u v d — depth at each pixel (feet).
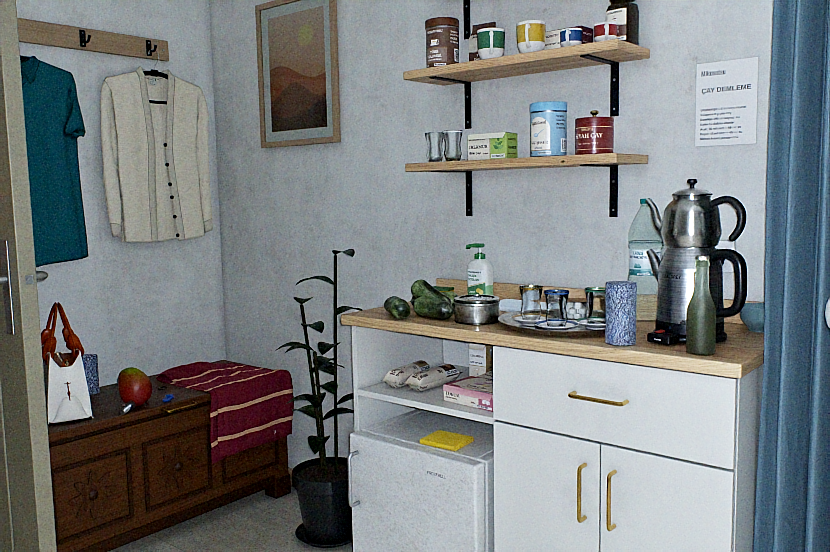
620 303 5.525
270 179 10.114
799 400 5.202
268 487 9.823
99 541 8.086
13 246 5.648
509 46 7.571
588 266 7.247
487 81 7.777
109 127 9.355
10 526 6.233
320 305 9.722
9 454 6.130
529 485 6.114
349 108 9.060
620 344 5.557
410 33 8.359
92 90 9.378
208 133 10.451
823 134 4.801
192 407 8.888
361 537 7.229
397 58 8.511
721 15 6.255
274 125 9.903
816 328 4.911
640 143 6.802
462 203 8.128
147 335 10.140
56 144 8.902
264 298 10.437
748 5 6.115
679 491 5.310
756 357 5.172
